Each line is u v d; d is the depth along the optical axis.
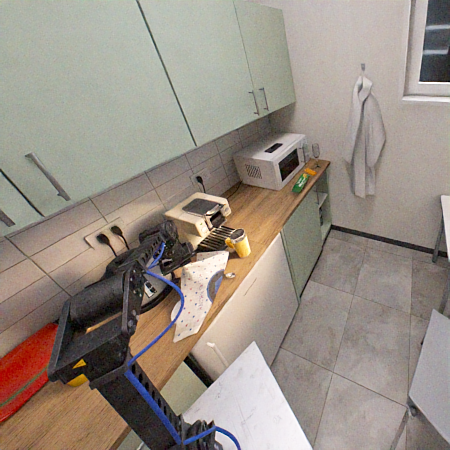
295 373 1.254
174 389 0.704
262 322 1.129
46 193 0.557
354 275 1.777
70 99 0.579
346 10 1.290
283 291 1.310
